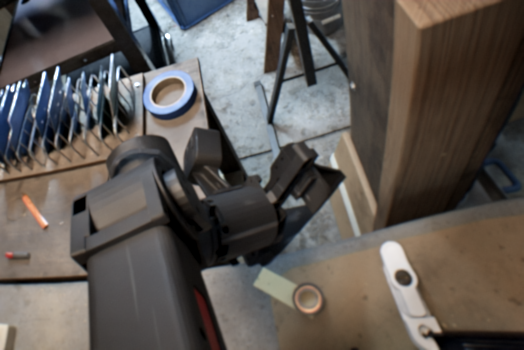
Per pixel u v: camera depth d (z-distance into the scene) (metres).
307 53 1.237
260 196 0.301
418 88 0.257
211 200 0.295
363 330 0.308
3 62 1.487
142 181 0.215
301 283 0.358
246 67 1.815
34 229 0.702
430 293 0.305
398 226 0.358
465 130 0.302
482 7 0.205
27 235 0.697
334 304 0.334
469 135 0.309
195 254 0.207
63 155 0.756
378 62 0.596
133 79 0.877
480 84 0.257
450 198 0.416
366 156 0.893
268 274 0.386
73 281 0.700
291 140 1.439
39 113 0.758
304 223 0.348
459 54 0.233
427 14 0.220
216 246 0.263
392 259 0.326
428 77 0.249
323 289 0.349
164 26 2.317
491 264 0.300
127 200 0.210
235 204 0.289
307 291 0.354
